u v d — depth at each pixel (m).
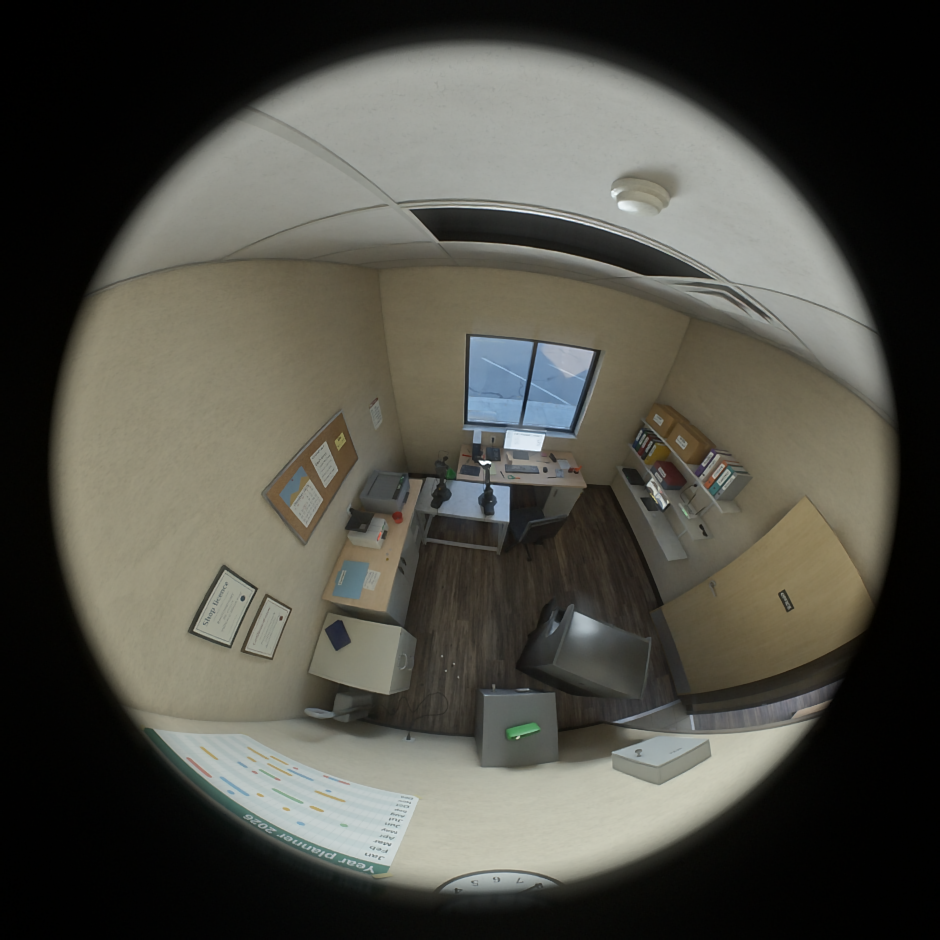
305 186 0.233
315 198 0.298
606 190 0.267
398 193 0.366
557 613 1.563
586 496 3.473
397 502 1.893
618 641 1.035
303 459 1.207
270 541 0.952
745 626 0.927
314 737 0.656
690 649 1.372
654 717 1.193
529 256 1.113
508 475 2.675
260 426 0.875
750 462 1.246
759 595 0.894
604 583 2.370
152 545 0.347
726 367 1.434
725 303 0.627
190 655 0.372
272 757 0.325
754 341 1.078
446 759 0.760
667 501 2.100
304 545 1.231
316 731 0.740
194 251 0.258
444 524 2.943
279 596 0.969
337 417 1.534
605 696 1.016
